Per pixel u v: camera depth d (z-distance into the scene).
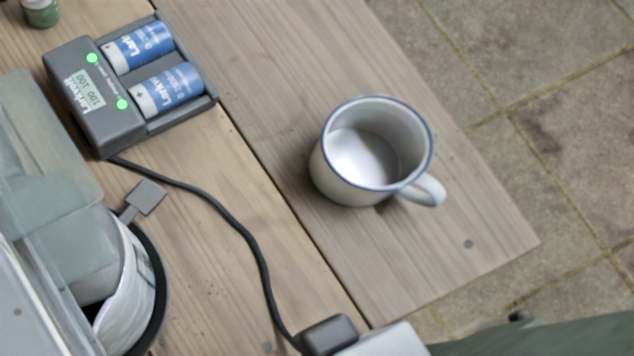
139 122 0.726
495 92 1.645
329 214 0.742
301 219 0.744
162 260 0.724
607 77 1.628
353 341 0.543
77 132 0.769
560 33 1.660
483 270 0.716
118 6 0.810
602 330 0.380
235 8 0.798
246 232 0.739
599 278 1.538
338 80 0.771
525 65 1.652
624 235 1.551
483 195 0.732
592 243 1.555
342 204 0.738
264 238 0.743
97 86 0.737
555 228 1.569
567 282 1.542
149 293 0.662
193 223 0.752
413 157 0.705
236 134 0.768
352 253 0.732
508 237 0.721
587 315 1.524
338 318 0.546
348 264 0.730
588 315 1.524
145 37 0.751
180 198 0.759
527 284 1.550
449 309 1.554
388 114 0.705
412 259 0.725
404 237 0.730
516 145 1.615
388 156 0.746
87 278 0.526
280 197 0.750
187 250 0.747
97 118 0.730
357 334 0.543
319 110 0.766
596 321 0.410
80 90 0.737
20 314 0.105
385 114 0.708
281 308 0.727
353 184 0.666
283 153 0.759
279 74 0.778
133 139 0.750
